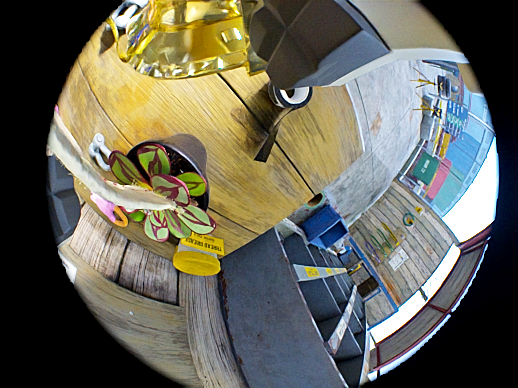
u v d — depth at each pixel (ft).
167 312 0.391
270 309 0.701
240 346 0.451
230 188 0.619
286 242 1.954
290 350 0.336
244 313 0.750
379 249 6.091
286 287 0.794
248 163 0.578
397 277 3.909
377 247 6.342
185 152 0.257
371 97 3.668
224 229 0.764
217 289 1.085
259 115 0.482
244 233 0.837
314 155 0.658
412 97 4.213
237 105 0.437
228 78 0.372
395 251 5.183
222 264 1.317
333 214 1.895
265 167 0.614
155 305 0.359
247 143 0.529
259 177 0.634
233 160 0.550
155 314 0.289
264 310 0.713
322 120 0.564
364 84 3.311
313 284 1.273
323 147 0.648
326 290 1.123
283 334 0.481
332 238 2.426
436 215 3.772
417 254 3.726
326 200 2.031
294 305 0.651
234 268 1.190
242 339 0.519
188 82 0.331
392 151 6.012
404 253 4.565
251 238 0.894
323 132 0.600
